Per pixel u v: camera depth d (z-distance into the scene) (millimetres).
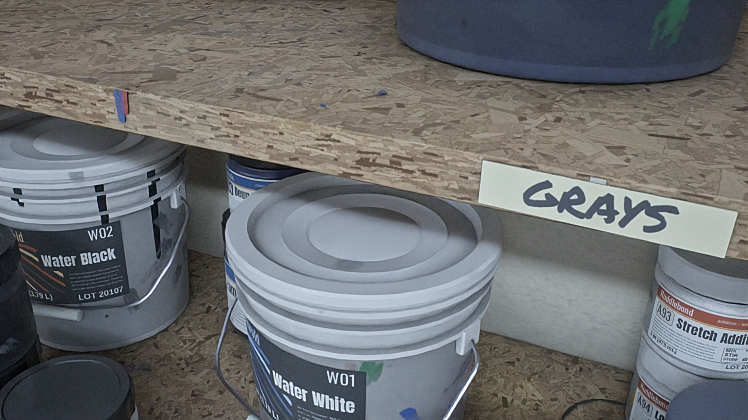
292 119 258
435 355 478
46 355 682
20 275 531
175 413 617
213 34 369
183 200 678
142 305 686
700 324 517
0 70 311
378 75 308
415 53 343
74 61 319
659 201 211
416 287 439
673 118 264
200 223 864
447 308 464
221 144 275
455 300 452
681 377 542
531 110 270
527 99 282
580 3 281
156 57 328
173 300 720
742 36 385
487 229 508
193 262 839
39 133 683
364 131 247
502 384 658
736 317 505
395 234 517
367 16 415
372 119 258
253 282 461
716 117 266
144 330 700
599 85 300
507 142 240
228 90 286
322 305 437
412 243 505
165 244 684
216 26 385
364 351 456
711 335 516
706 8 291
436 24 317
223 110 268
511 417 620
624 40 287
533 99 282
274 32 376
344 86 294
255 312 491
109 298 662
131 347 696
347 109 268
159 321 710
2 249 511
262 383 521
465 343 484
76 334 675
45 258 632
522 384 659
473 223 532
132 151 624
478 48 306
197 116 275
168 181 666
